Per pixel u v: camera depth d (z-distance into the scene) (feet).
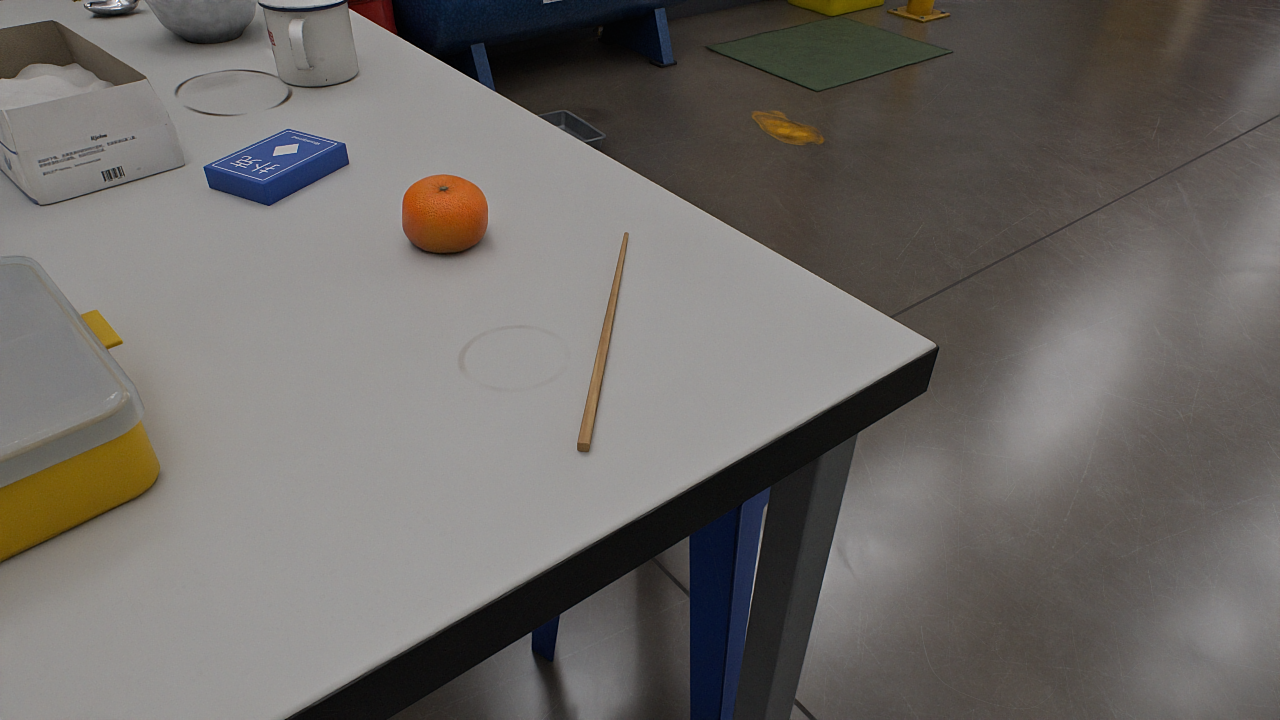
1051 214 7.607
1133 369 5.800
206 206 2.203
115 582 1.262
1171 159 8.642
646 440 1.536
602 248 2.081
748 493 1.589
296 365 1.685
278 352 1.717
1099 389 5.616
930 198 7.802
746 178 8.045
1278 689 3.889
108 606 1.228
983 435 5.226
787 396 1.645
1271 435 5.291
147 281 1.914
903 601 4.227
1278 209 7.797
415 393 1.625
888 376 1.718
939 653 3.996
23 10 3.526
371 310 1.844
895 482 4.885
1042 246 7.136
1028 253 7.036
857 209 7.592
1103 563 4.449
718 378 1.684
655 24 10.334
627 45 10.906
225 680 1.140
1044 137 9.021
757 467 1.561
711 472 1.479
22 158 2.102
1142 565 4.445
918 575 4.358
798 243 7.076
